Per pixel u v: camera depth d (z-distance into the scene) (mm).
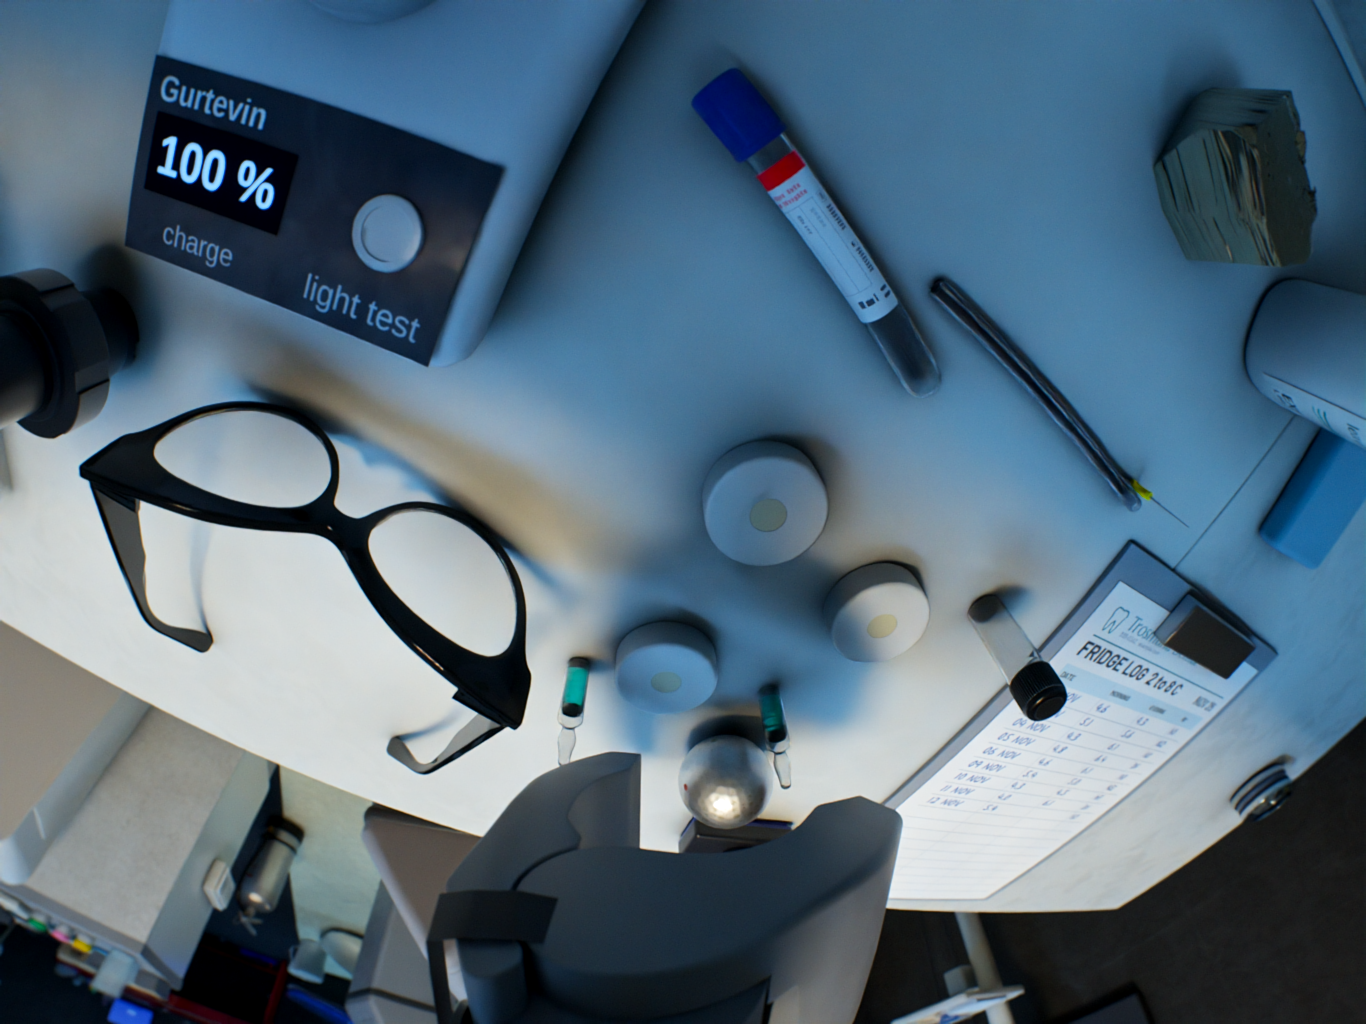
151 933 844
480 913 91
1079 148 123
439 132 96
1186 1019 852
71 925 751
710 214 138
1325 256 130
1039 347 159
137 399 152
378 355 154
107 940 764
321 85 86
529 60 89
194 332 142
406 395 162
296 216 101
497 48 87
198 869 1101
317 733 252
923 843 329
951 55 112
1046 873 405
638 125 124
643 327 155
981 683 246
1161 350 158
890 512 192
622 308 152
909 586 194
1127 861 427
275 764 1677
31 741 673
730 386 166
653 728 251
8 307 93
